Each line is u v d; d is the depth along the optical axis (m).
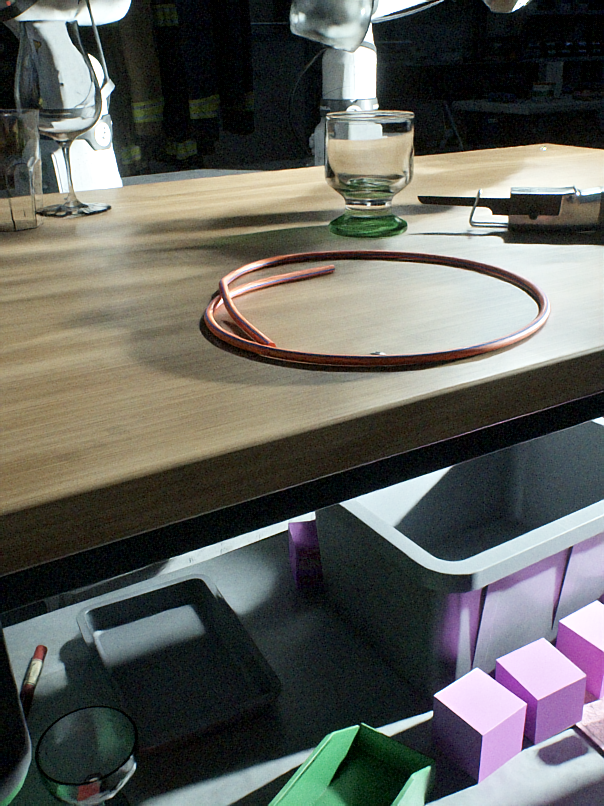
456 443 0.507
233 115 3.300
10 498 0.328
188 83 2.887
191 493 0.364
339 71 1.583
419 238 0.758
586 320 0.522
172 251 0.731
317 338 0.502
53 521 0.333
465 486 1.355
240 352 0.481
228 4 2.992
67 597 1.425
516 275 0.606
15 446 0.372
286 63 3.856
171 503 0.360
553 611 1.082
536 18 7.406
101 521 0.345
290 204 0.941
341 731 0.921
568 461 1.311
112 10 1.316
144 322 0.539
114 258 0.711
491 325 0.517
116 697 1.009
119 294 0.604
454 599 0.947
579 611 1.079
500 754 0.936
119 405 0.413
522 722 0.945
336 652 1.133
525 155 1.309
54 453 0.364
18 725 0.699
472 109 4.441
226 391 0.426
